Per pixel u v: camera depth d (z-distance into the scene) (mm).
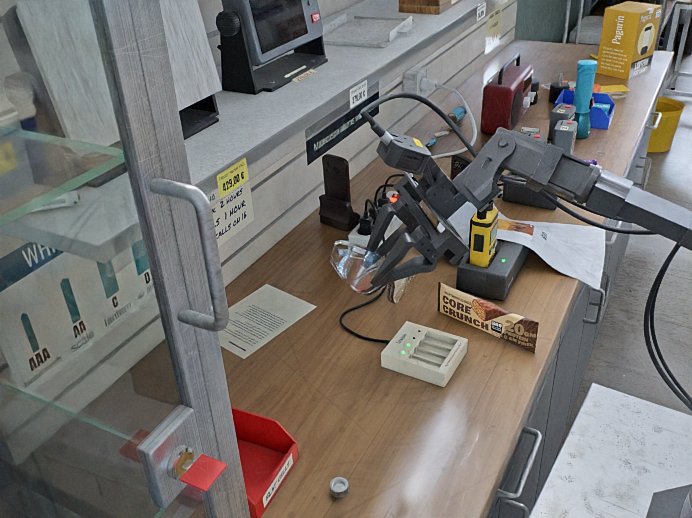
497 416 971
